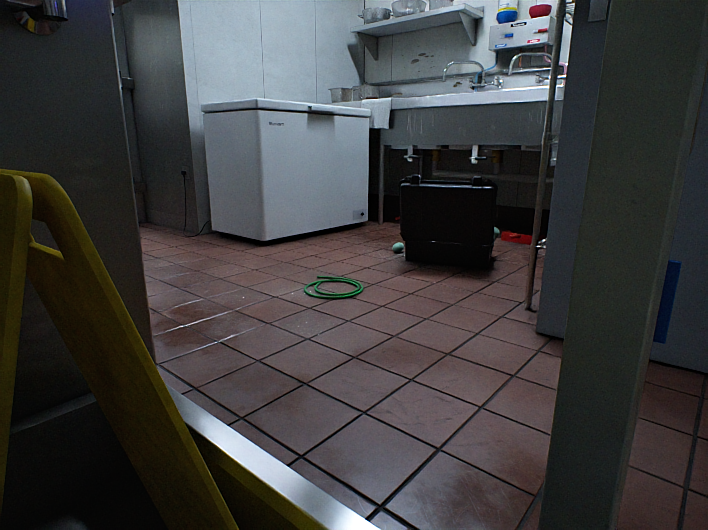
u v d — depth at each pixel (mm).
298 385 1158
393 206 4182
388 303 1768
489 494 799
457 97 2829
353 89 3632
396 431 973
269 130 2582
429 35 3610
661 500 787
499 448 920
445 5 3262
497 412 1045
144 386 364
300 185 2840
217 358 1303
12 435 644
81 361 475
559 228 1362
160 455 452
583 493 284
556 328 1431
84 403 718
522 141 2655
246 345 1388
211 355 1322
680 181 236
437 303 1765
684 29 208
